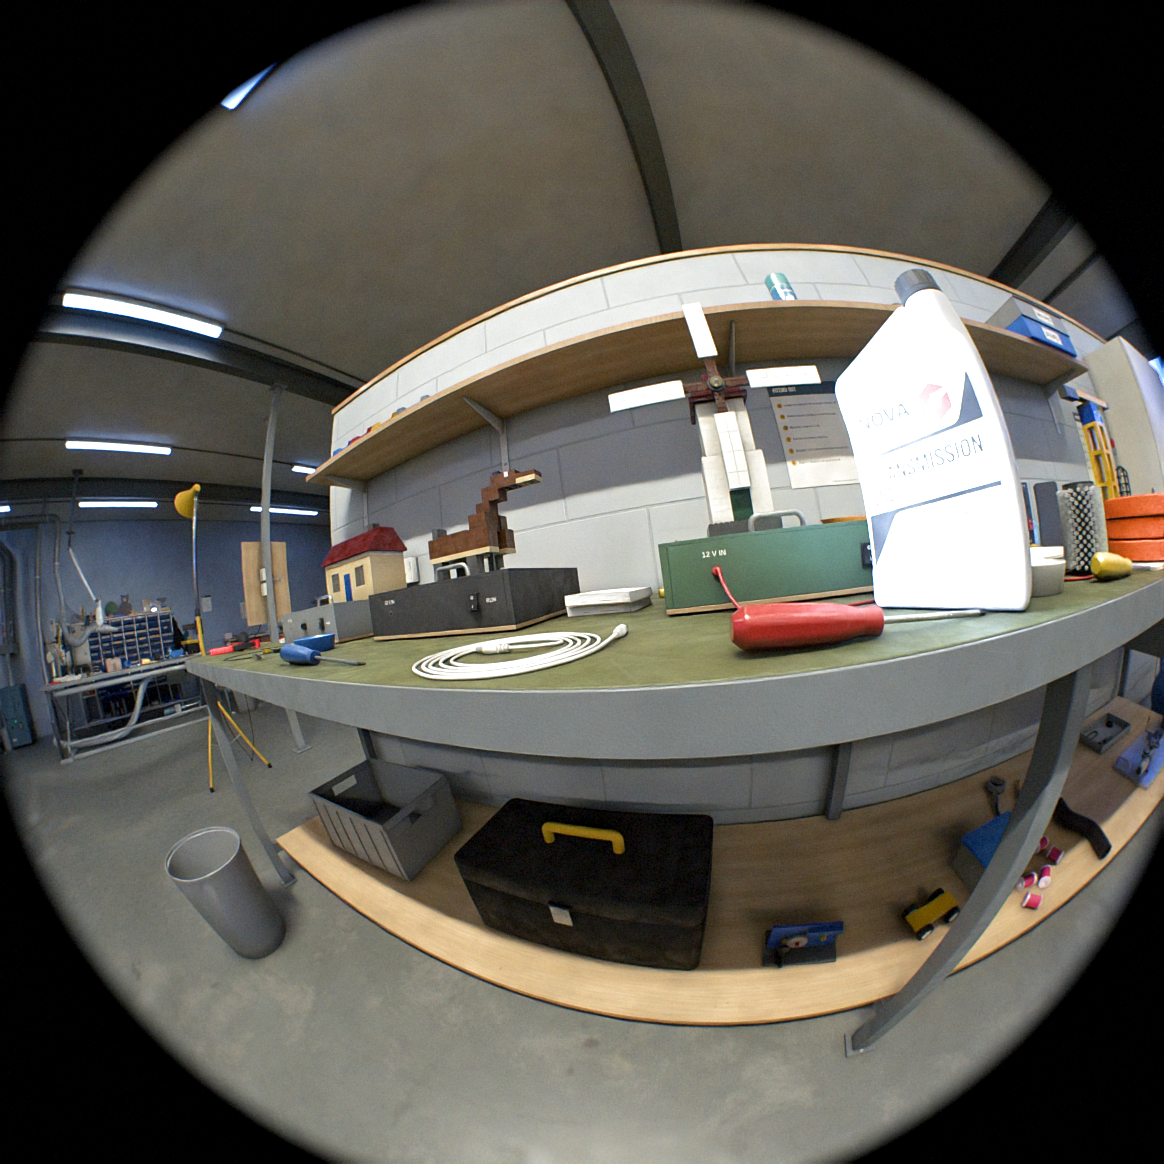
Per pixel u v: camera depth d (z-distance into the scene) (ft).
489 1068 0.792
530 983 1.321
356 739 7.227
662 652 0.718
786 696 0.446
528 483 2.073
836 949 1.076
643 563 2.955
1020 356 0.968
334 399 7.625
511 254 5.016
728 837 2.582
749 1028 0.961
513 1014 1.336
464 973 1.713
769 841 2.370
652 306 2.657
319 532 21.339
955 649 0.345
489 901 1.754
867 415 0.642
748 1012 0.876
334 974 1.302
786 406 2.417
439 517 3.590
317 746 6.643
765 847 2.312
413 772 3.258
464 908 2.011
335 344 6.077
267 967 0.993
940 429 0.459
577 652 0.799
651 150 2.242
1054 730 0.322
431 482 3.596
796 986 0.937
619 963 1.467
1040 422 1.250
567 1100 0.564
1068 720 0.271
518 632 1.417
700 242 4.864
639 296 2.679
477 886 1.766
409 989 1.414
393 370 3.706
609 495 2.991
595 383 2.795
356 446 2.963
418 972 1.628
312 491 15.141
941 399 0.429
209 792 3.560
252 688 1.060
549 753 0.574
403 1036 0.911
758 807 2.784
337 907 2.176
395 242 3.775
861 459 0.702
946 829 1.496
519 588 1.507
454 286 5.616
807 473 2.436
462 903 2.067
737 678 0.478
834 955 1.027
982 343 1.163
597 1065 0.872
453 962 1.442
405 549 2.678
